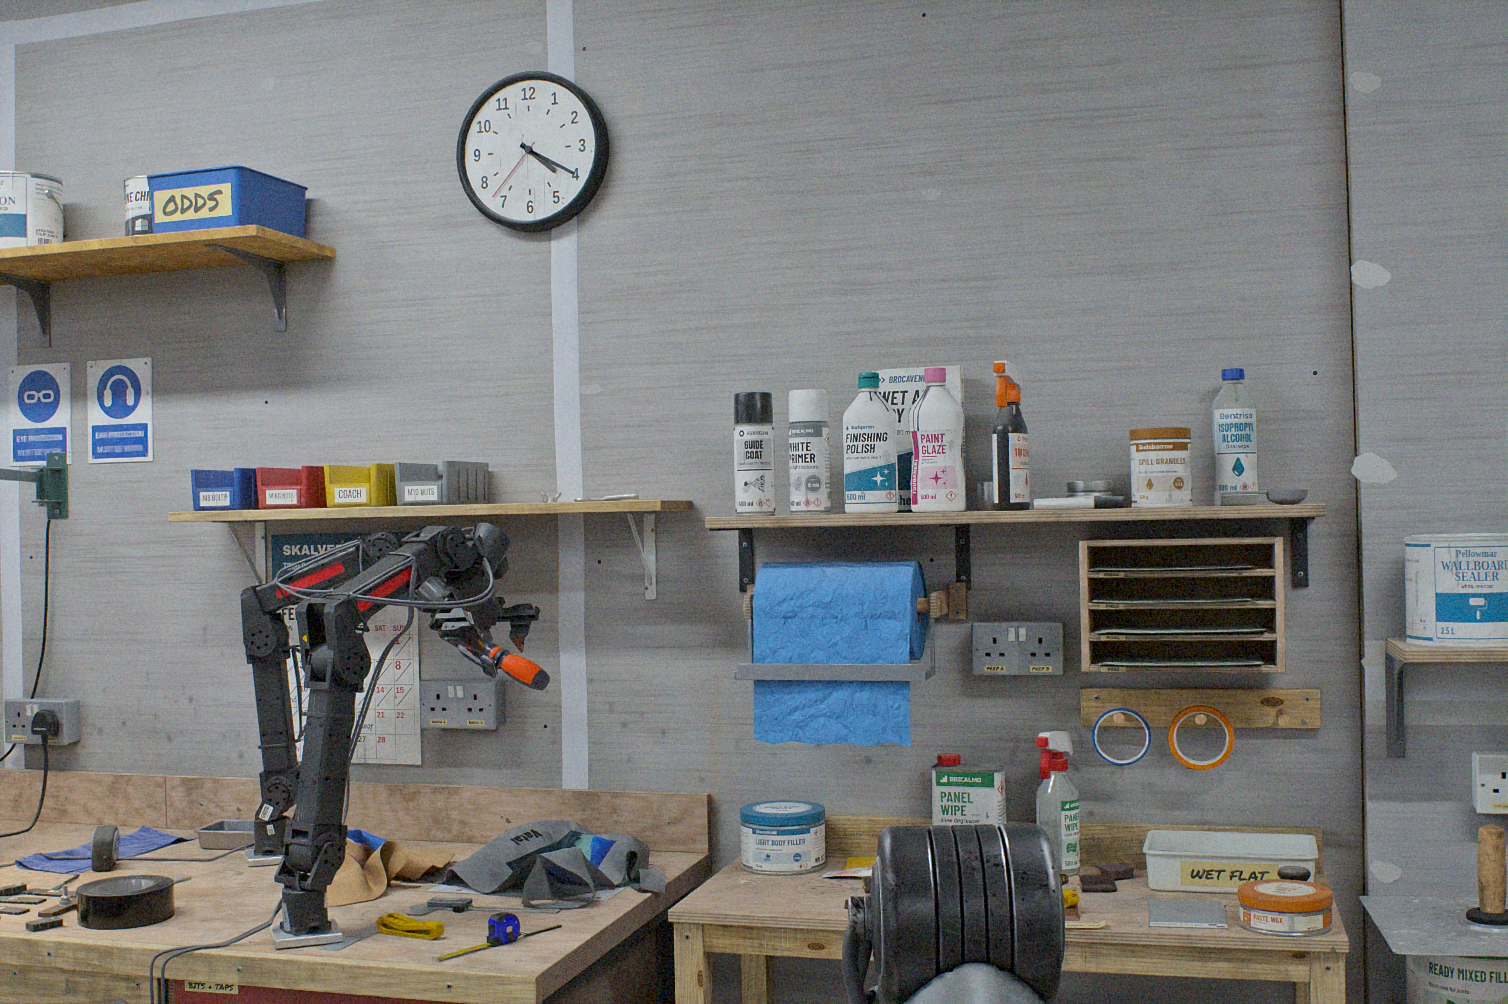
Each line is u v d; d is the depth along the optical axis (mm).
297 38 2905
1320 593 2412
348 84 2875
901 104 2593
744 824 2523
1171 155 2474
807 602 2442
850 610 2422
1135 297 2489
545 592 2765
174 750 2974
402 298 2843
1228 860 2280
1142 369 2486
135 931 2200
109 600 3015
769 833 2486
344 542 2869
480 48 2802
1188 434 2328
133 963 2122
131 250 2740
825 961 2625
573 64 2752
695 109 2691
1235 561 2420
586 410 2744
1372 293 2317
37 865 2620
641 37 2718
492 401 2793
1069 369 2518
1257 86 2438
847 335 2617
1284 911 2048
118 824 2986
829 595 2436
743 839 2526
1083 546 2349
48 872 2586
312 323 2893
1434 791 2292
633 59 2722
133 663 3000
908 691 2384
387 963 2026
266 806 2625
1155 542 2321
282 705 2643
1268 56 2434
